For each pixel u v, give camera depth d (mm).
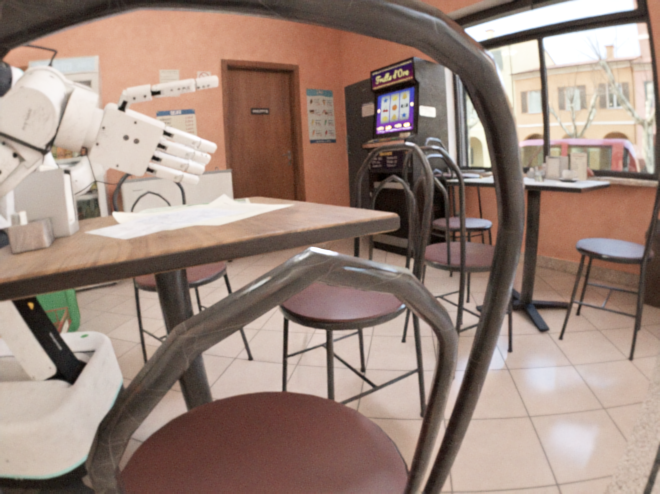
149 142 402
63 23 61
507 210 211
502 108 158
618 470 645
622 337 1309
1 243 608
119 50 2719
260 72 3721
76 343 837
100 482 94
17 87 253
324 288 1039
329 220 529
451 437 276
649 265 1543
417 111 2757
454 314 1821
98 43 2582
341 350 1536
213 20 3190
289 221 541
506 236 222
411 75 2710
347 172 4501
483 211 2892
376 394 1197
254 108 3761
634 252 1157
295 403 511
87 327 1765
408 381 1260
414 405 1114
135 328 1781
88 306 2102
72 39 2422
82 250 404
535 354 1324
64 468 520
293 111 3990
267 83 3796
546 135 2409
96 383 718
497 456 825
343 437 431
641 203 1751
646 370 1027
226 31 3298
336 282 125
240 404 508
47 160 824
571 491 637
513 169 187
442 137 2967
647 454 655
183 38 3057
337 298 953
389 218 555
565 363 1215
